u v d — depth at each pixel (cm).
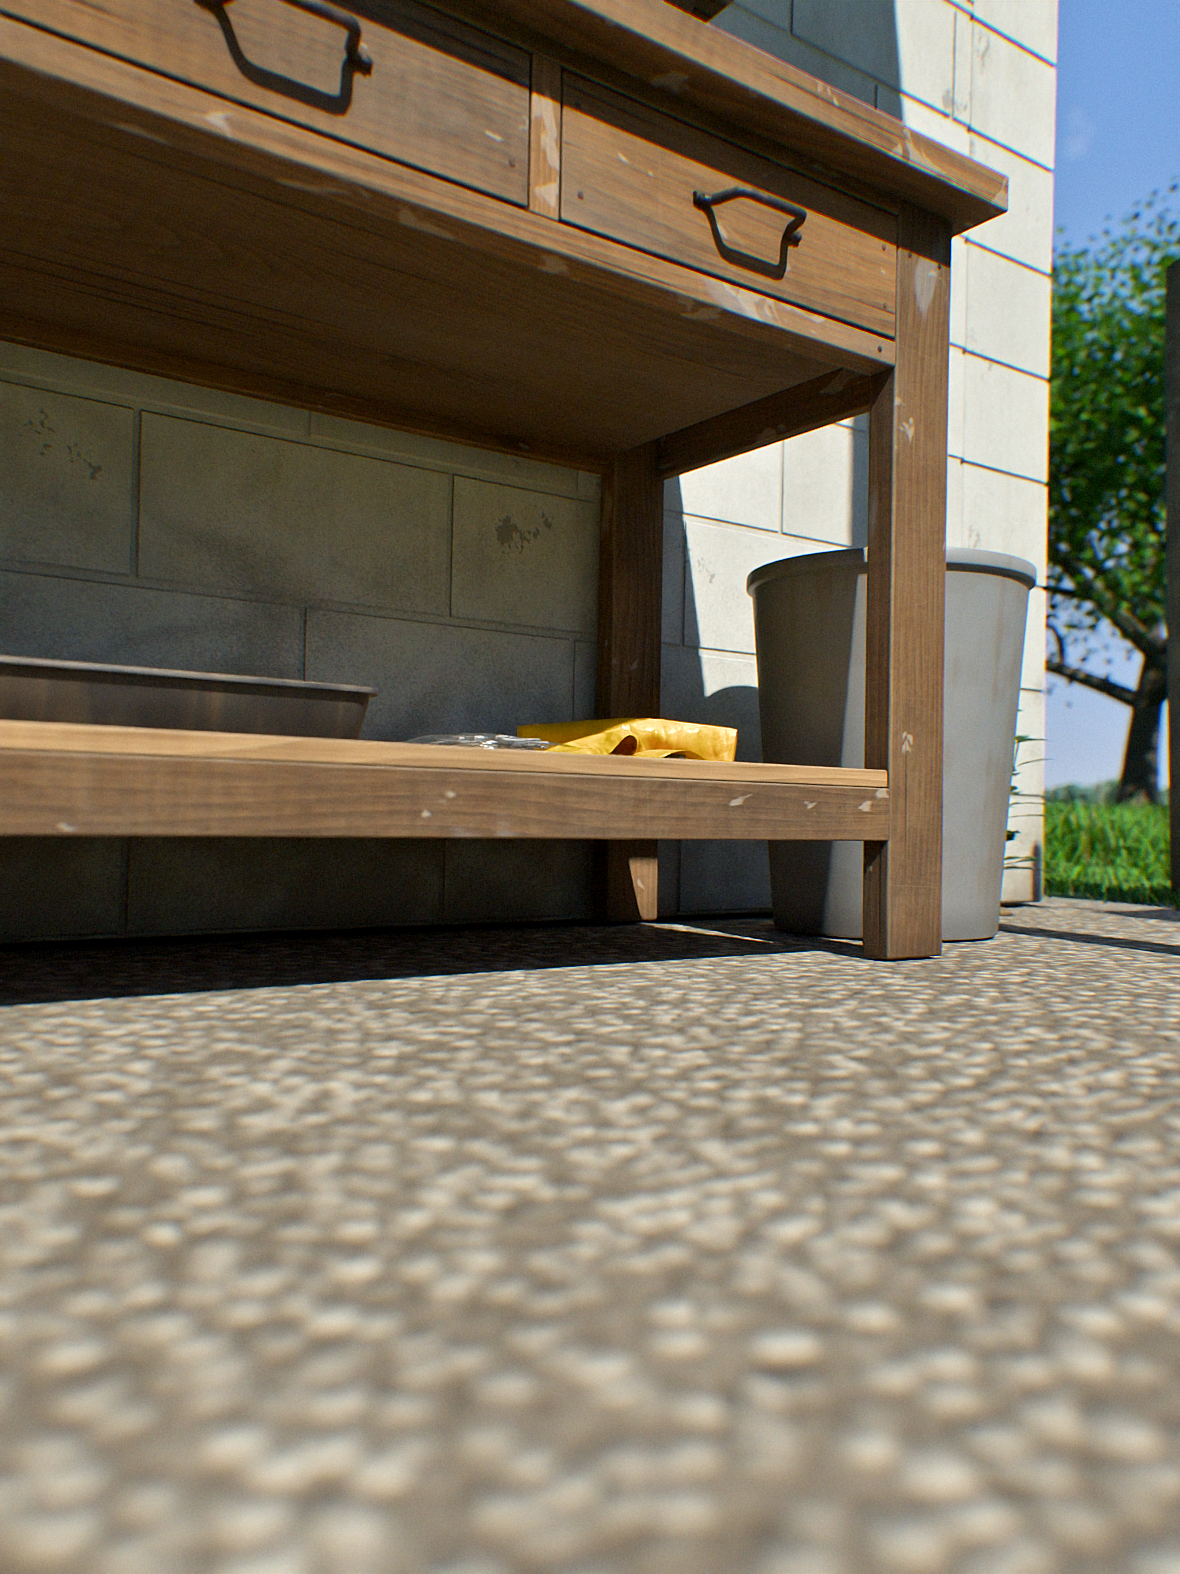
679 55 110.5
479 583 167.3
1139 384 1714.5
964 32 228.3
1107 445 1699.4
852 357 131.2
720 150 119.6
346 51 96.1
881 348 132.4
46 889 135.2
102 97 87.0
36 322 132.6
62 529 136.8
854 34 211.4
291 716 106.5
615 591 174.0
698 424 171.1
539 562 173.0
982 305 230.6
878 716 134.0
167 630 143.1
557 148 108.6
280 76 94.1
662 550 179.1
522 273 117.6
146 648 141.7
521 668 171.0
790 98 118.2
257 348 138.0
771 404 159.4
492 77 104.9
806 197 126.3
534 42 107.4
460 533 165.7
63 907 136.2
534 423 161.8
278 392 147.8
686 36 110.8
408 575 161.1
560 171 109.1
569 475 176.1
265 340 135.7
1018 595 158.4
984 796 156.2
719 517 192.6
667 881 185.5
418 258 115.0
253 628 149.0
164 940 167.0
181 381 142.8
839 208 129.0
